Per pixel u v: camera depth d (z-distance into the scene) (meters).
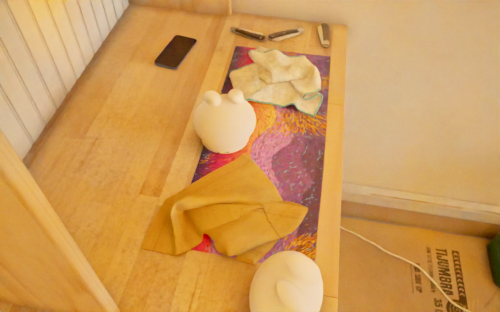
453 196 1.625
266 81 0.954
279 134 0.861
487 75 1.180
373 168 1.579
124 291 0.643
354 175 1.631
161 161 0.811
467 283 1.622
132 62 1.005
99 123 0.872
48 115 0.867
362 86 1.287
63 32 0.876
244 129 0.766
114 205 0.743
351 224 1.779
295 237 0.710
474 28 1.079
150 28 1.099
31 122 0.814
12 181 0.329
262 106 0.916
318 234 0.716
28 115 0.802
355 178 1.644
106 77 0.967
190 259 0.680
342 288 1.596
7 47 0.717
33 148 0.823
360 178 1.639
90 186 0.768
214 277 0.661
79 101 0.913
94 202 0.746
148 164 0.805
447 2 1.038
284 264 0.566
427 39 1.126
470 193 1.594
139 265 0.671
